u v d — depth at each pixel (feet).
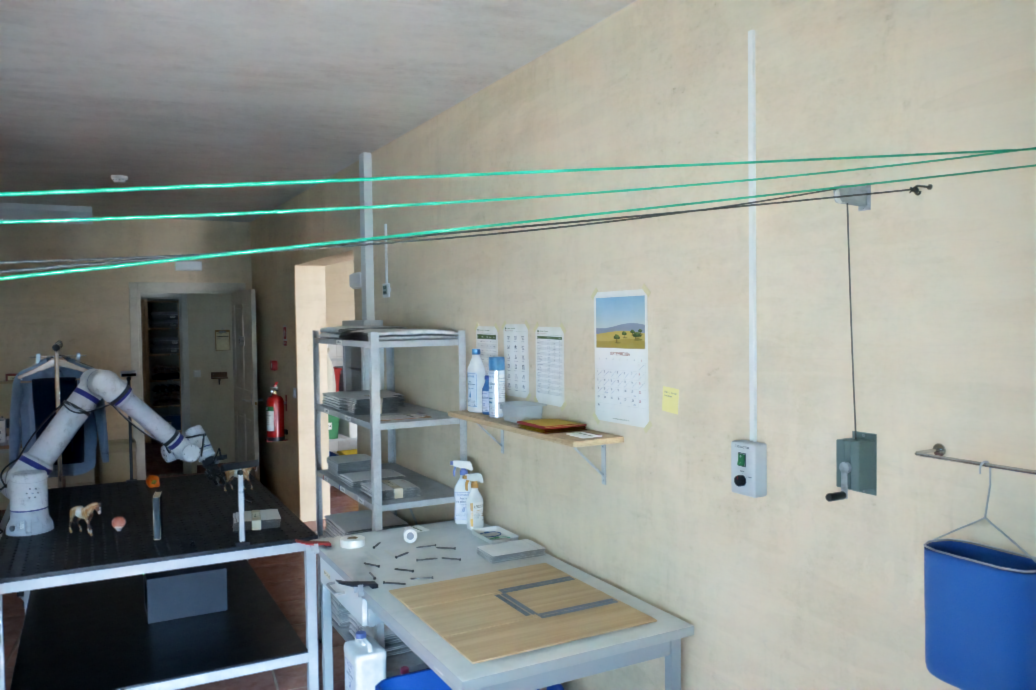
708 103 7.580
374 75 10.984
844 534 6.359
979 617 4.947
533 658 7.096
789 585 6.869
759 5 6.989
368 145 15.427
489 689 6.919
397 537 11.066
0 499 24.123
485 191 11.716
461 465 11.754
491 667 6.925
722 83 7.411
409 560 10.010
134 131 14.031
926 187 5.623
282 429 23.067
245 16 8.785
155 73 10.763
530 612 8.075
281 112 12.879
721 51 7.411
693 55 7.744
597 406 9.330
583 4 8.576
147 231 25.815
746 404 7.254
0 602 10.578
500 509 11.571
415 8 8.623
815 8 6.468
